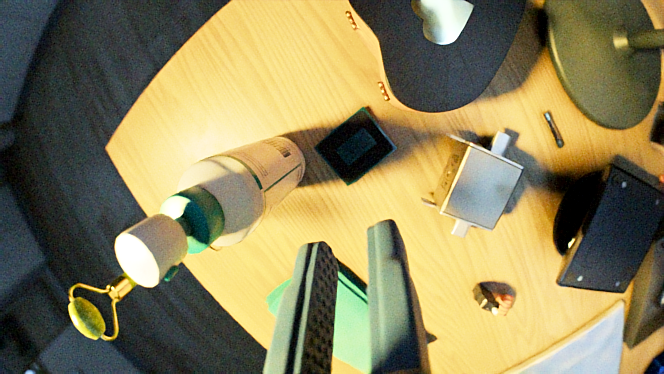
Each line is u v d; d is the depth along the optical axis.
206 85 0.169
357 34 0.153
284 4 0.145
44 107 0.838
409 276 0.074
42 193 1.078
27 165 0.996
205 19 0.736
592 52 0.126
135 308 1.370
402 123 0.176
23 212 1.093
